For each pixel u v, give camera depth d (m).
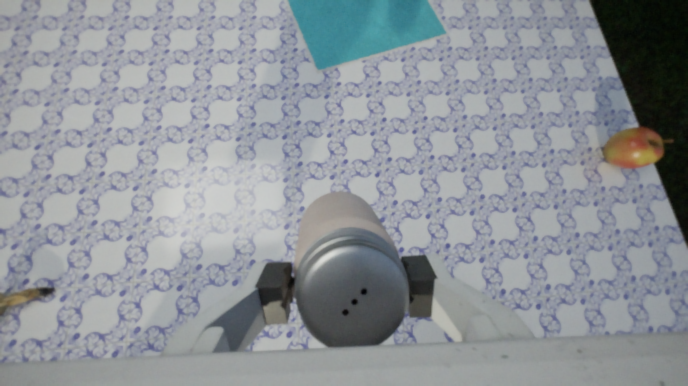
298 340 0.309
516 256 0.355
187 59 0.394
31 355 0.286
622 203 0.388
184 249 0.325
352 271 0.079
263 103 0.385
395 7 0.449
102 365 0.056
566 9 0.481
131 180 0.342
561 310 0.342
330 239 0.086
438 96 0.411
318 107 0.390
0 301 0.278
